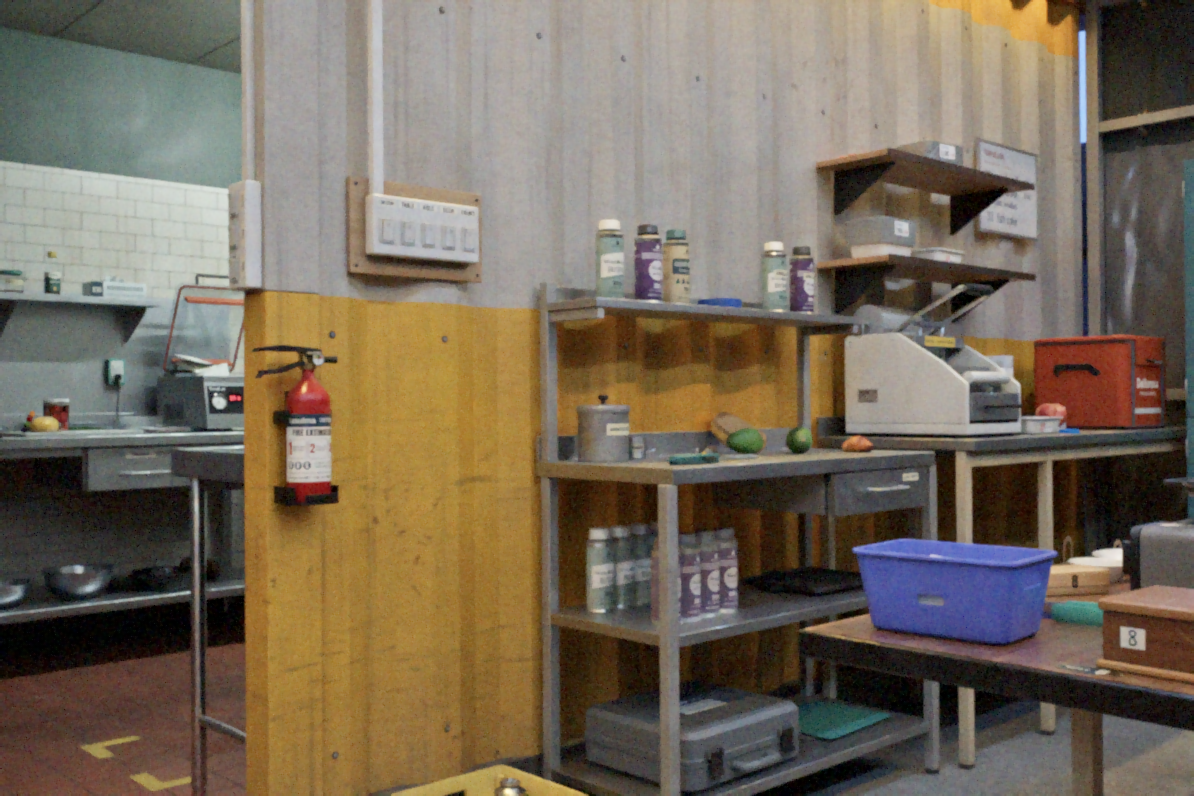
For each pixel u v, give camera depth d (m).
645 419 3.052
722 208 3.268
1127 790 2.936
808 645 1.248
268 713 2.270
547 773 2.711
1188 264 3.969
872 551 1.233
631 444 2.813
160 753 3.319
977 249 4.202
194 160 5.343
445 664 2.574
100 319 5.049
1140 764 3.143
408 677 2.538
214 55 5.200
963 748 3.121
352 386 2.433
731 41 3.299
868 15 3.696
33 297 4.614
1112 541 4.677
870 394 3.413
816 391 3.497
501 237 2.731
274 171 2.289
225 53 5.172
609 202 2.934
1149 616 1.034
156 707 3.828
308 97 2.341
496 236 2.728
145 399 5.177
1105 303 4.697
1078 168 4.669
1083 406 4.007
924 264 3.413
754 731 2.641
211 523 5.378
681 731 2.531
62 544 4.934
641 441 2.816
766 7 3.352
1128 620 1.046
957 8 4.071
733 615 2.655
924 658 1.144
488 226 2.713
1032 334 4.432
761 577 3.110
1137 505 4.620
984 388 3.455
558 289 2.735
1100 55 4.680
